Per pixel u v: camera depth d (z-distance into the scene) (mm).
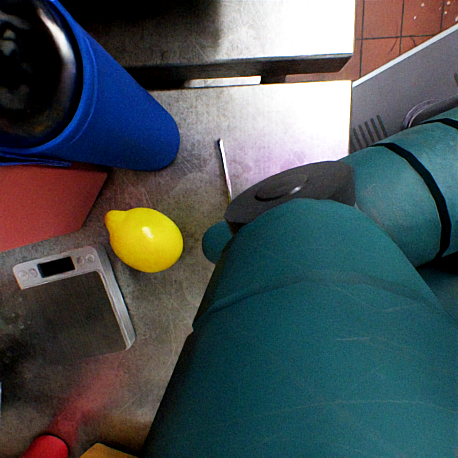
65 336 284
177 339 306
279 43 243
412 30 1020
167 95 254
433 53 783
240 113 256
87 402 326
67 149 120
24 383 323
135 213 229
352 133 833
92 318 278
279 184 54
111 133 135
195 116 257
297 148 261
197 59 247
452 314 56
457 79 794
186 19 241
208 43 245
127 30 244
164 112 214
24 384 324
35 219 202
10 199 167
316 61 252
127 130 148
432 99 807
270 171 266
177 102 255
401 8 1007
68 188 218
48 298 275
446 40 775
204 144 262
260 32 242
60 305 277
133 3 240
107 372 317
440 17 1009
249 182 268
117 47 247
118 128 138
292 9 237
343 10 236
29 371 320
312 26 239
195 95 254
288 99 252
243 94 252
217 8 239
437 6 1002
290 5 237
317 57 246
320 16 238
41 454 313
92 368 316
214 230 154
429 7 1003
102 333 282
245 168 266
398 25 1018
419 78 797
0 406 310
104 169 270
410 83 800
